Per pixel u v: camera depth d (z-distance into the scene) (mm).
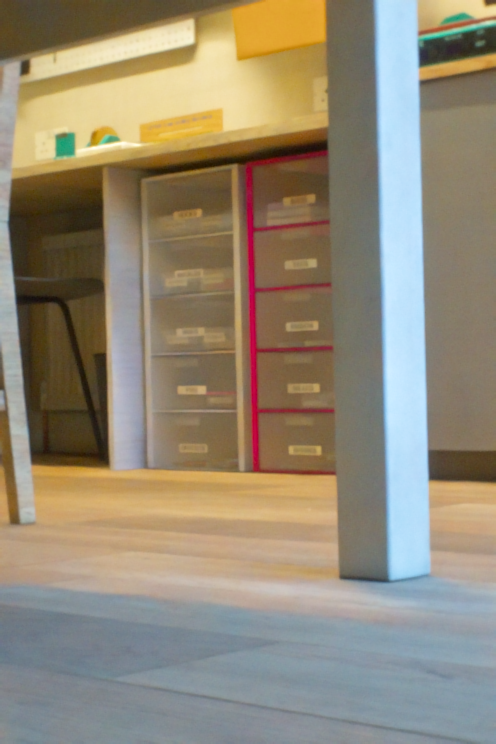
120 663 1154
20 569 1749
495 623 1298
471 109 2928
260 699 1014
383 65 1573
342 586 1547
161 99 4300
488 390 2911
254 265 3439
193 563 1770
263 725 940
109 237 3624
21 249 4683
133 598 1499
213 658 1167
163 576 1659
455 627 1283
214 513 2413
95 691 1056
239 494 2796
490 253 2903
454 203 2957
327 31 1611
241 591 1529
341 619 1339
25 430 2310
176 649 1208
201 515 2383
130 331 3667
